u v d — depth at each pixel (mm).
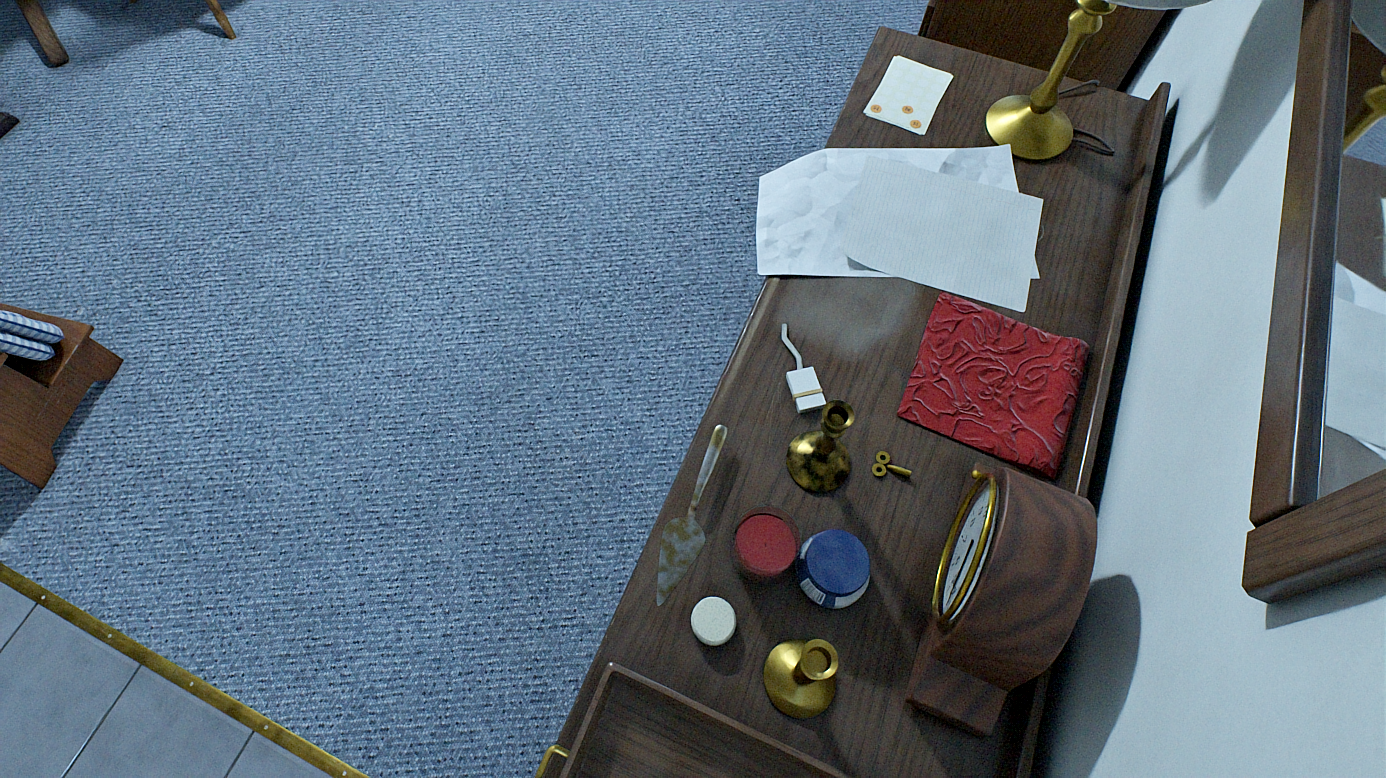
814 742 953
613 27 2775
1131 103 1413
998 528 835
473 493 1997
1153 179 1343
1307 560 563
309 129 2593
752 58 2684
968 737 951
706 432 1143
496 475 2018
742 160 2477
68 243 2404
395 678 1799
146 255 2374
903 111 1417
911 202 1322
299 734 1751
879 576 1042
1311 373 658
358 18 2837
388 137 2566
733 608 1028
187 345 2224
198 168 2529
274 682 1803
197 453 2070
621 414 2086
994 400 1149
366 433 2082
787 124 2541
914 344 1200
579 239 2354
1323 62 828
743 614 1024
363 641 1838
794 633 1012
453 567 1912
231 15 2865
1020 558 816
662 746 950
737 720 967
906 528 1070
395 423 2093
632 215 2390
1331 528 551
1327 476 597
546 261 2321
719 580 1045
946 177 1346
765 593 1036
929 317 1221
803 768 932
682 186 2436
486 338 2206
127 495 2022
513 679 1791
